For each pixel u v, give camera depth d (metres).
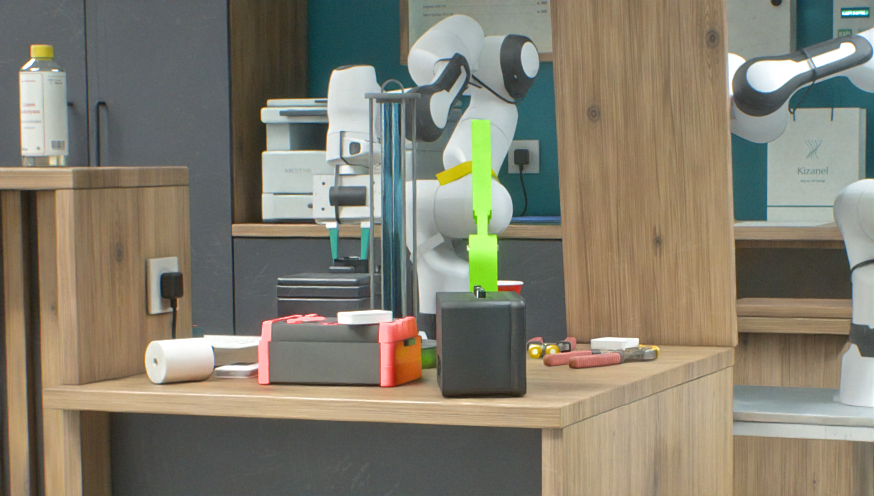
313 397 2.951
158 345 3.123
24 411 3.343
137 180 3.266
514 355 2.921
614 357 3.368
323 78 5.747
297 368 3.100
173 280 3.312
